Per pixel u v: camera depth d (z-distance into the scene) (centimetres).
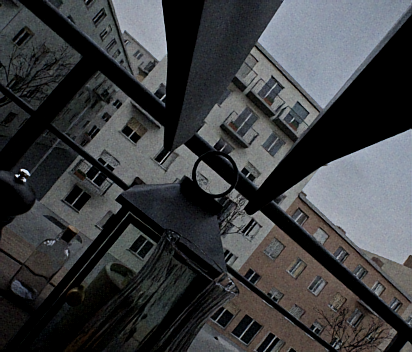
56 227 60.9
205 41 5.9
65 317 29.7
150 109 60.5
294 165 5.9
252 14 7.0
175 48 5.9
